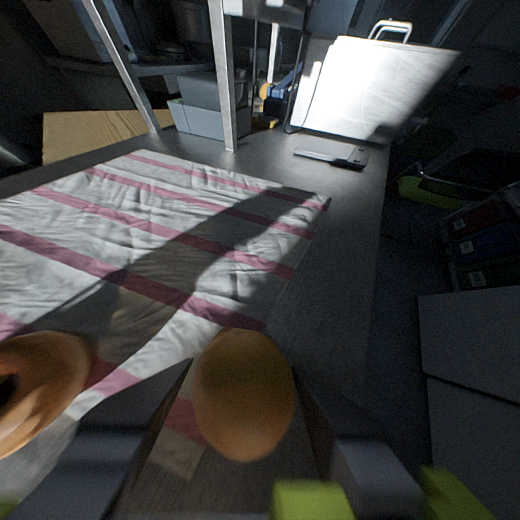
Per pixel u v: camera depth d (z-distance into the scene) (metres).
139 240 0.232
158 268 0.209
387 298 1.135
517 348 0.615
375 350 0.934
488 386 0.630
